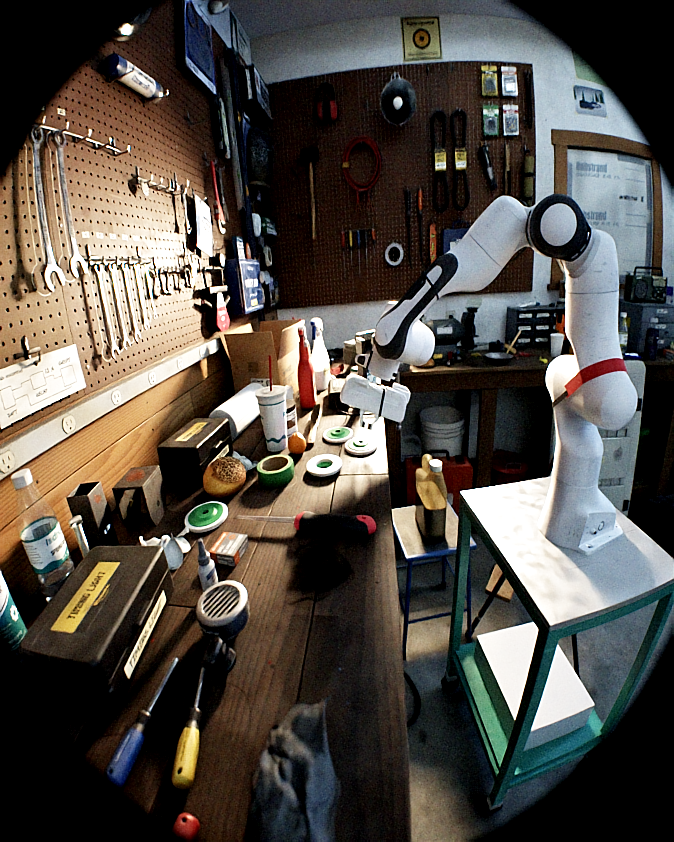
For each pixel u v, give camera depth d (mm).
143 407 974
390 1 1677
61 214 672
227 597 517
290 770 315
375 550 653
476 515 960
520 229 690
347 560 637
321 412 1337
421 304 774
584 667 1281
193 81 1232
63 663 372
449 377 1864
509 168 1948
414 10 1757
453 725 1190
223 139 1452
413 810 960
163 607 549
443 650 1473
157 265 1047
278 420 1035
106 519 684
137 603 478
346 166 2024
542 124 1894
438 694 1304
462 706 1247
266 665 466
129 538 737
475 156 1982
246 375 1423
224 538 684
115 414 857
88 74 687
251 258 1746
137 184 936
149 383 963
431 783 1027
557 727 874
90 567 527
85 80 682
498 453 2222
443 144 1939
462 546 1091
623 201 1957
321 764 323
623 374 642
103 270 813
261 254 1973
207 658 440
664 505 1701
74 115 672
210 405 1392
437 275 754
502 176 1996
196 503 847
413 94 1794
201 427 1003
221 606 499
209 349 1339
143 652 476
